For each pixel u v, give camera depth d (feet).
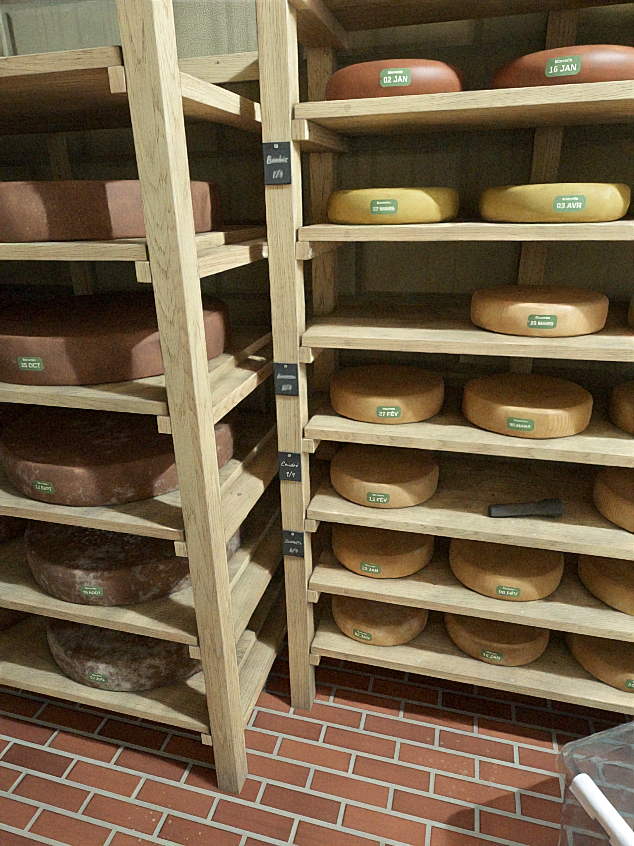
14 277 5.934
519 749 4.922
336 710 5.337
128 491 3.994
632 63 3.089
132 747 5.023
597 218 3.366
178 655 4.702
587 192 3.280
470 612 4.432
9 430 4.571
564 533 4.084
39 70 2.797
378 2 3.603
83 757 4.943
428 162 4.480
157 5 2.566
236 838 4.289
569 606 4.398
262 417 5.583
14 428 4.610
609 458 3.683
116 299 4.874
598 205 3.311
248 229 4.373
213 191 3.970
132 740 5.088
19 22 4.919
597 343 3.522
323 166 4.504
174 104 2.775
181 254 2.962
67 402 3.547
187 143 4.928
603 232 3.206
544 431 3.861
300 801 4.540
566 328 3.639
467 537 4.186
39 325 3.924
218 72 4.563
